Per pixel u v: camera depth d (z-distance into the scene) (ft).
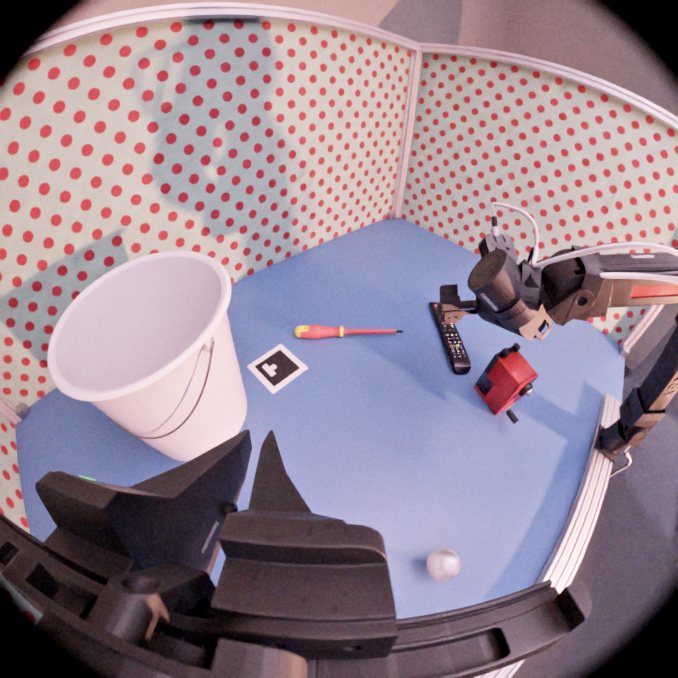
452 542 1.167
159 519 0.178
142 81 1.039
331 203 2.847
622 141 1.342
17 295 1.111
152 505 0.173
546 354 2.085
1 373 1.154
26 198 0.907
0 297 1.005
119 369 1.359
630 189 1.511
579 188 1.903
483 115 2.189
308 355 1.997
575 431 1.577
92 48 0.670
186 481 0.231
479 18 2.988
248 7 1.024
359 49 1.823
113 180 1.307
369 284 2.597
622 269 0.656
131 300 1.351
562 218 2.188
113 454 1.352
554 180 2.055
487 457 1.496
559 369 1.973
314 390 1.801
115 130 1.124
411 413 1.709
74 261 1.369
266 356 1.972
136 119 1.178
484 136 2.323
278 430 1.596
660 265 0.621
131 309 1.373
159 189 1.584
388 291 2.539
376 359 1.997
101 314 1.206
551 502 1.256
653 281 0.634
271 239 2.581
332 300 2.417
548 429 1.604
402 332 2.119
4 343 1.124
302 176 2.391
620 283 0.709
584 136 1.595
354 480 1.413
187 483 0.228
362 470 1.454
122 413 0.878
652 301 0.677
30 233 1.031
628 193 1.544
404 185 3.377
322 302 2.394
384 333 2.175
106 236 1.472
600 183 1.717
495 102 2.016
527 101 1.789
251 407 1.689
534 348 2.128
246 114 1.675
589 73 3.018
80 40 0.578
